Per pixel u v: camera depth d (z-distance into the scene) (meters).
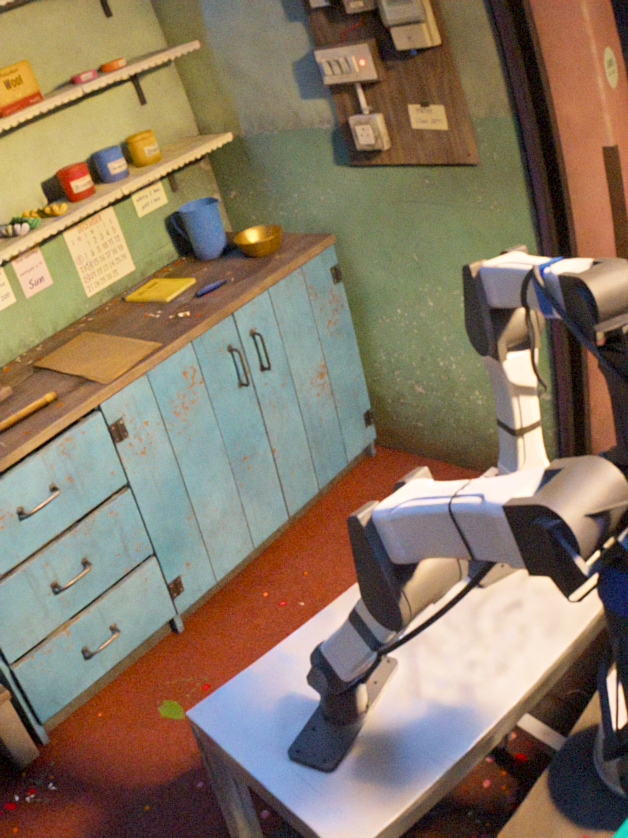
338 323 2.396
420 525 0.626
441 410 2.375
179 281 2.397
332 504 2.556
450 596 1.090
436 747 0.900
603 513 0.444
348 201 2.232
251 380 2.262
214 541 2.318
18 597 2.015
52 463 1.975
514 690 0.907
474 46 1.592
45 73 2.245
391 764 0.912
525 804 0.789
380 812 0.864
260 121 2.324
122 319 2.336
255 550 2.493
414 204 2.038
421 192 1.994
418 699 0.973
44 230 2.098
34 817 1.997
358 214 2.230
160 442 2.131
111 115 2.387
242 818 1.213
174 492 2.195
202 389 2.165
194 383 2.146
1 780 2.150
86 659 2.174
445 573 0.688
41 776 2.109
